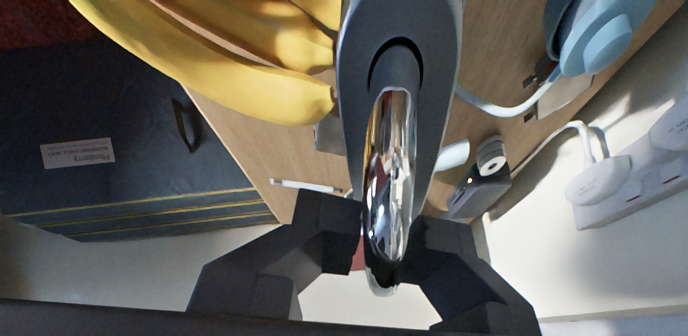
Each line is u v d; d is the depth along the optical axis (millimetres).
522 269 396
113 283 710
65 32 504
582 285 299
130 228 631
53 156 519
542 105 216
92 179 521
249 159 262
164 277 710
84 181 521
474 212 378
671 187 187
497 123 252
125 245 708
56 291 709
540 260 355
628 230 240
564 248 313
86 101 517
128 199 522
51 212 529
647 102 208
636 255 237
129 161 520
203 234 708
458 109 230
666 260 216
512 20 166
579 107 243
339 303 714
